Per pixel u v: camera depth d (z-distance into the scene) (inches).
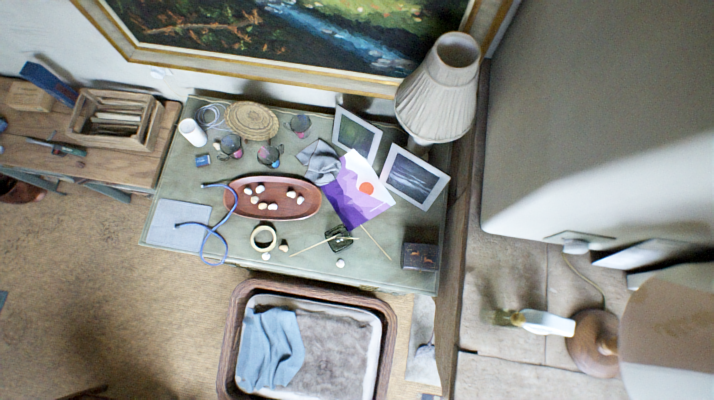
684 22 17.58
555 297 35.63
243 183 55.71
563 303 35.47
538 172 25.46
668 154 17.12
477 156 39.98
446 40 34.33
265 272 89.98
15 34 56.19
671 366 20.38
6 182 93.05
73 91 65.27
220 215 54.76
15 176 81.10
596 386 33.34
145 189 72.57
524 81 30.84
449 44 35.30
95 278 89.76
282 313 70.44
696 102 16.23
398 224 54.20
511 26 36.74
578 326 33.93
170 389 82.52
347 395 70.70
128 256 91.29
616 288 35.84
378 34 42.19
